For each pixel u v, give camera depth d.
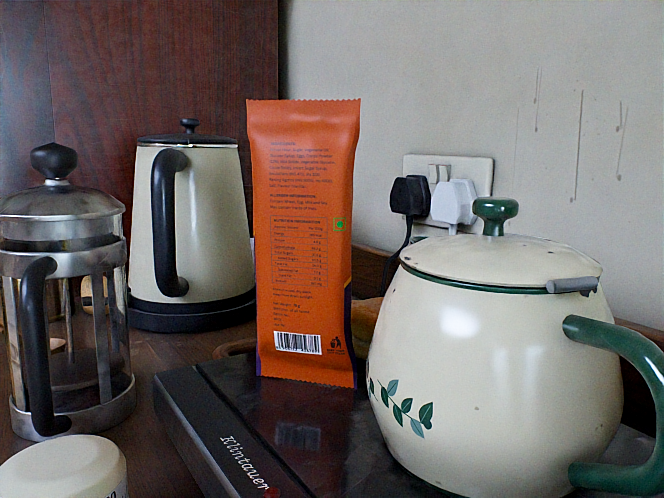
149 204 0.601
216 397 0.364
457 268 0.248
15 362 0.376
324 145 0.331
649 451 0.304
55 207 0.358
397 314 0.267
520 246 0.262
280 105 0.343
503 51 0.550
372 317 0.411
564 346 0.233
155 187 0.524
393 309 0.272
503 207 0.271
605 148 0.469
